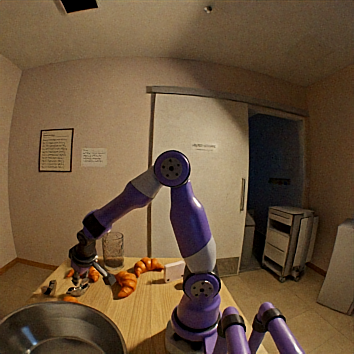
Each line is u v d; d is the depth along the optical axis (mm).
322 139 1828
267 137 3149
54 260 1741
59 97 1668
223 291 547
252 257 2415
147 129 1804
